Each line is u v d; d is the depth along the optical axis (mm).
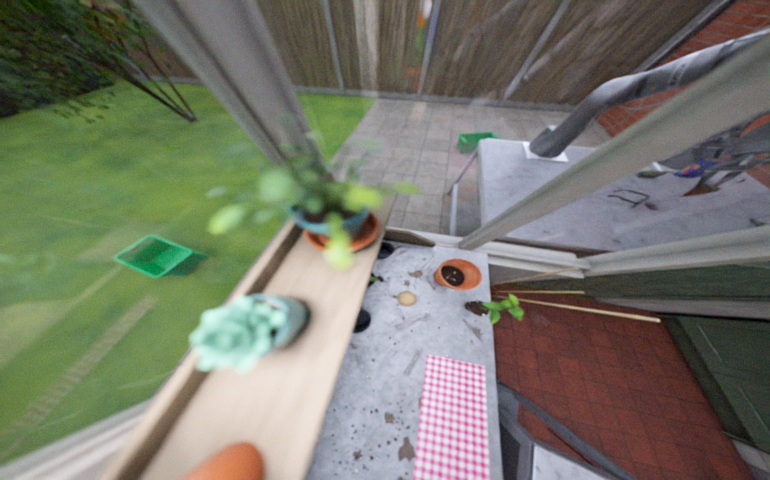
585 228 848
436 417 385
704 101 180
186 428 163
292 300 191
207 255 1545
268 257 226
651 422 974
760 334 918
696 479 863
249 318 143
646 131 220
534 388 1053
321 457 353
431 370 431
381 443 364
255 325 143
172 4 145
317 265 255
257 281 216
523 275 935
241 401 173
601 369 1105
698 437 942
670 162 1090
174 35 168
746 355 937
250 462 142
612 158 251
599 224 862
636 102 2529
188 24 158
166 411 151
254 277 211
